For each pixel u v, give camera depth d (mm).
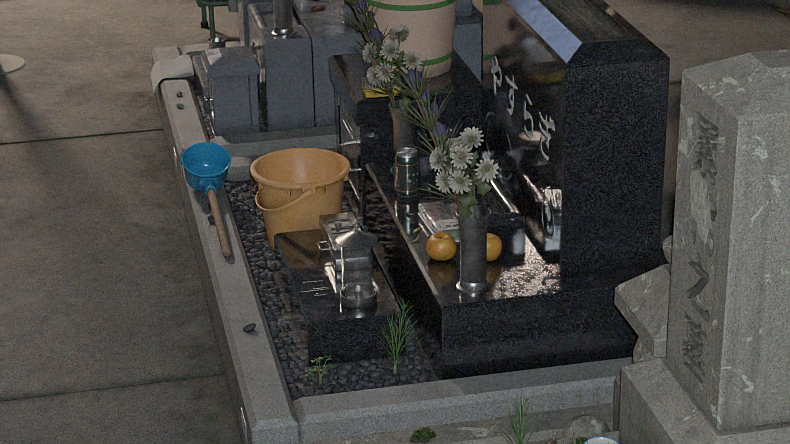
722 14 5893
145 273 4050
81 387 3546
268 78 4494
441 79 3976
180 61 4971
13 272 4068
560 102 3184
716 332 2363
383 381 3293
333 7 4725
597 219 3277
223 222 3926
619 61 3154
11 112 5104
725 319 2328
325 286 3471
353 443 3018
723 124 2259
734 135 2225
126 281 4011
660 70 3176
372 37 3705
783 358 2373
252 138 4423
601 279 3285
